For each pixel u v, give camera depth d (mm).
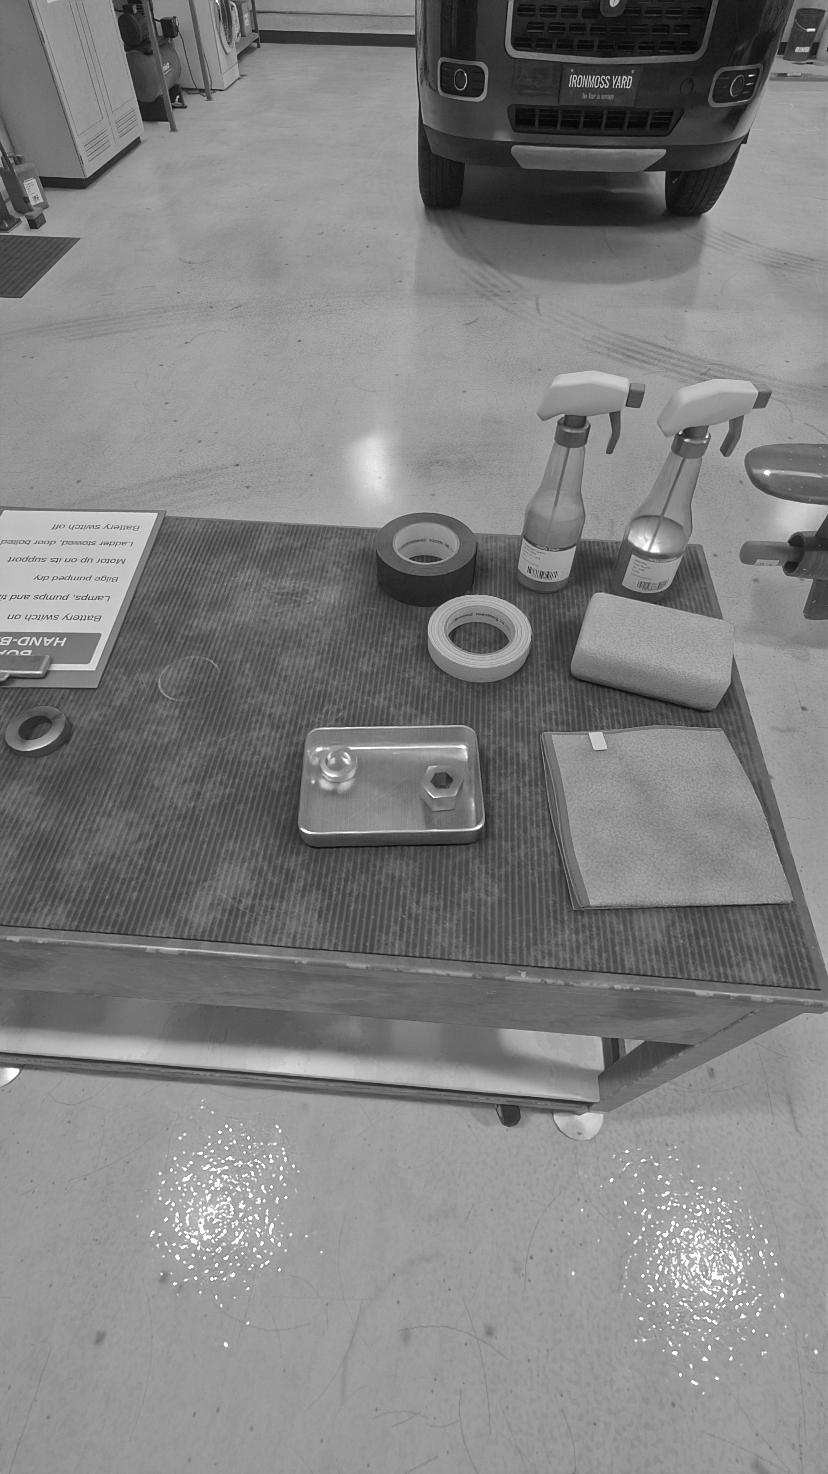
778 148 5338
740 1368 1055
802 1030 1355
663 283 3694
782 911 567
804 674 1944
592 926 558
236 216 4291
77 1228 1152
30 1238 1144
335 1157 1216
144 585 811
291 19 7725
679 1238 1151
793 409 2871
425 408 2855
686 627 697
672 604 799
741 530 2357
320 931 553
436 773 617
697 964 539
